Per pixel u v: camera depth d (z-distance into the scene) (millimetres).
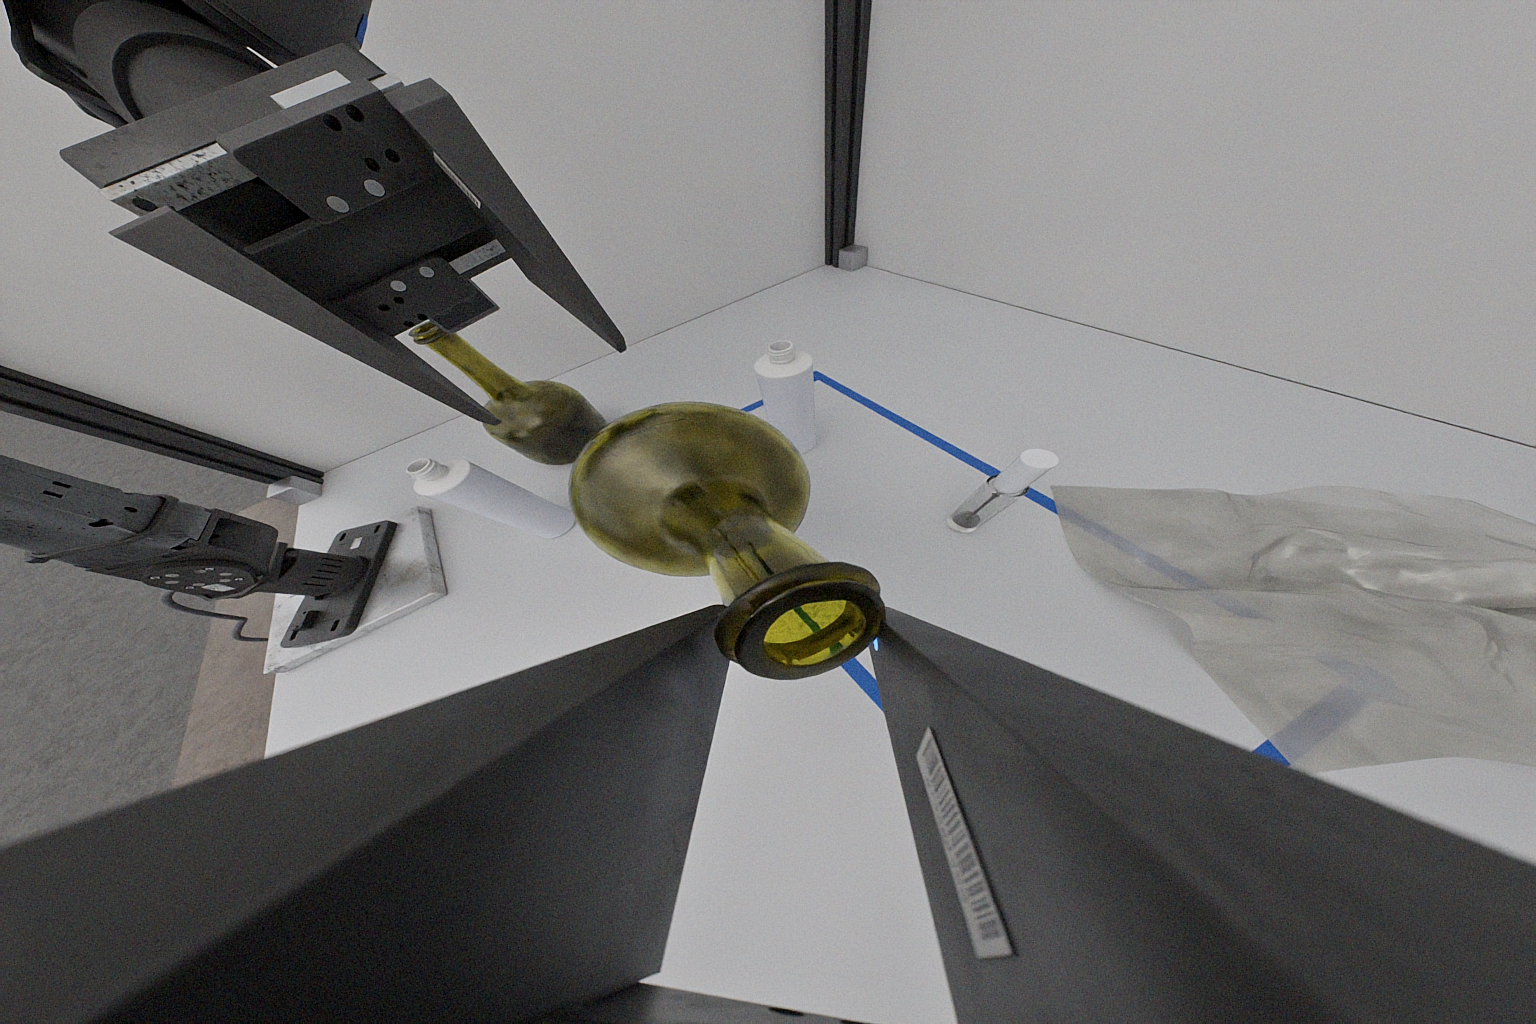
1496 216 237
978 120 398
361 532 428
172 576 273
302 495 513
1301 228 294
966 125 409
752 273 629
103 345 361
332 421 511
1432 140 236
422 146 119
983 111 390
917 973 188
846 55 423
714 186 496
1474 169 232
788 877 217
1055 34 319
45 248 305
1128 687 241
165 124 101
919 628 66
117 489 248
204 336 388
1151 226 356
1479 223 242
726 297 643
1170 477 321
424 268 150
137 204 101
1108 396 385
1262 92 267
